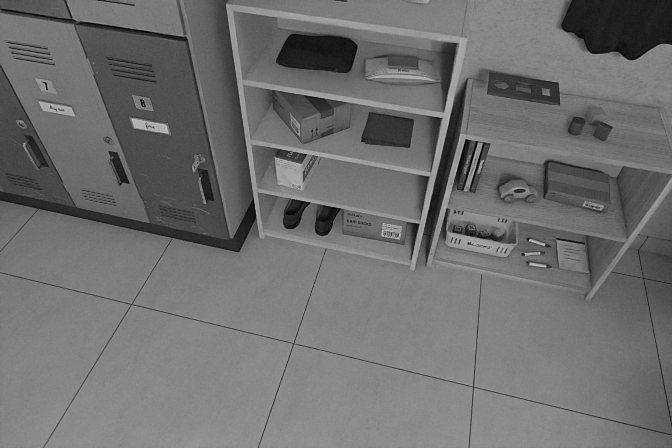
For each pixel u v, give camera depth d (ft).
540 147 4.616
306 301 5.903
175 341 5.521
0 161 5.922
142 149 5.148
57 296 5.870
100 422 4.923
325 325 5.696
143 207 5.889
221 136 5.082
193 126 4.734
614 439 4.927
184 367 5.322
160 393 5.129
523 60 5.107
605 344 5.618
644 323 5.810
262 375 5.283
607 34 4.479
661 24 4.312
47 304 5.795
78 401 5.055
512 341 5.616
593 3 4.356
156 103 4.635
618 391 5.256
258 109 5.356
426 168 5.064
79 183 5.854
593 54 4.893
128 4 3.940
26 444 4.771
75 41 4.340
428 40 5.135
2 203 6.832
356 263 6.291
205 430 4.895
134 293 5.922
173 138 4.918
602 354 5.535
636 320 5.834
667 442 4.920
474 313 5.847
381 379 5.284
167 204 5.730
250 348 5.486
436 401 5.140
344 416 5.016
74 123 5.114
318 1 4.294
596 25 4.436
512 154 5.896
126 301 5.846
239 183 5.858
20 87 4.924
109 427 4.893
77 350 5.423
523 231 6.414
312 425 4.950
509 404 5.136
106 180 5.683
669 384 5.320
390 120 5.514
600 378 5.347
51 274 6.075
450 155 5.740
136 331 5.591
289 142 5.286
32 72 4.736
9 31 4.440
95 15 4.093
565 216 5.342
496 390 5.232
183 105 4.572
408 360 5.434
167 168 5.270
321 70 4.863
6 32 4.456
